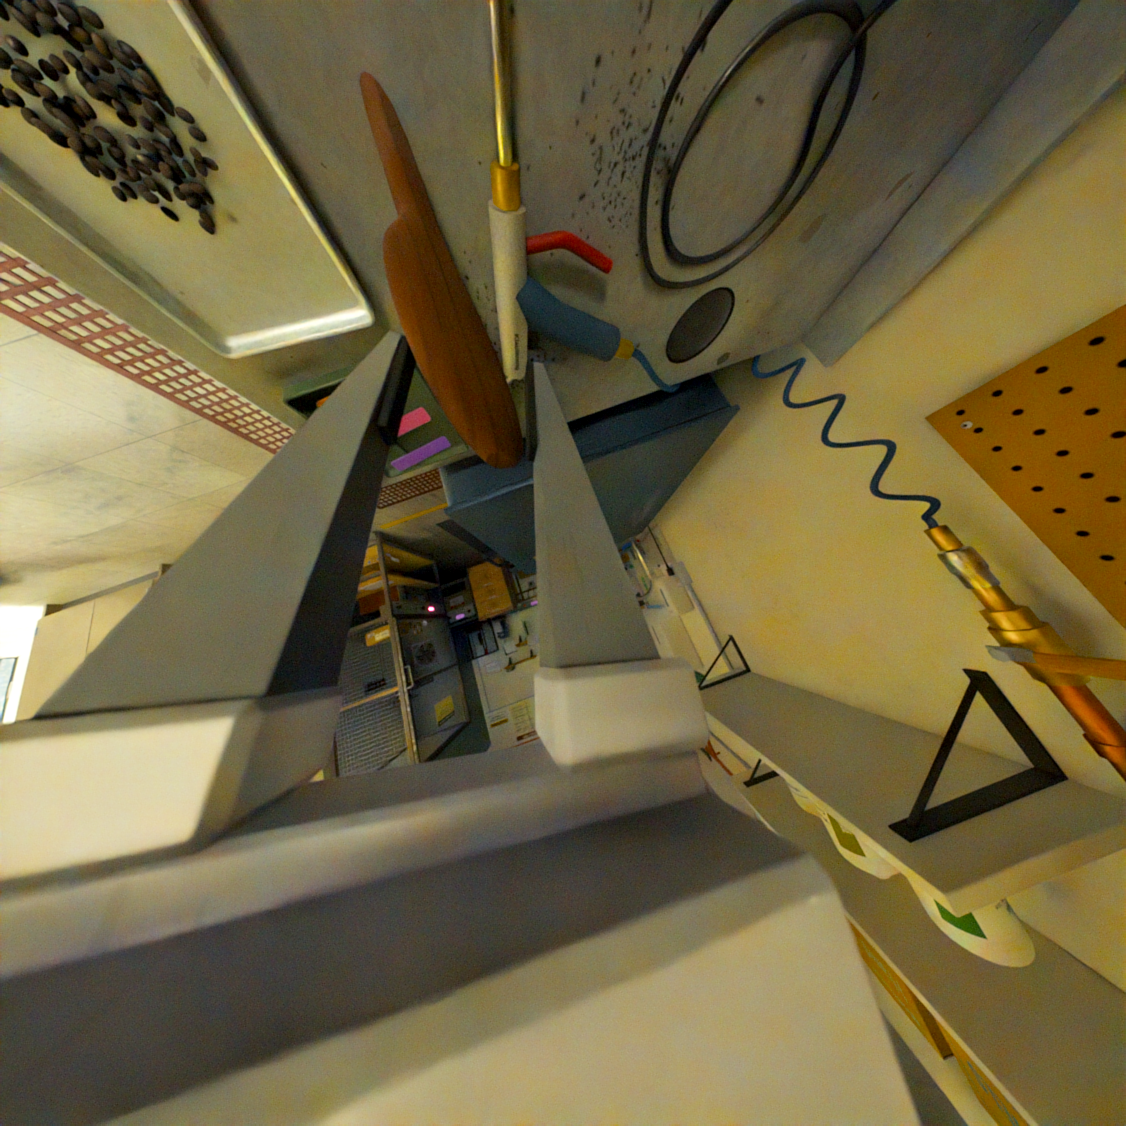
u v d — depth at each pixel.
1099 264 0.209
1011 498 0.267
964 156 0.224
